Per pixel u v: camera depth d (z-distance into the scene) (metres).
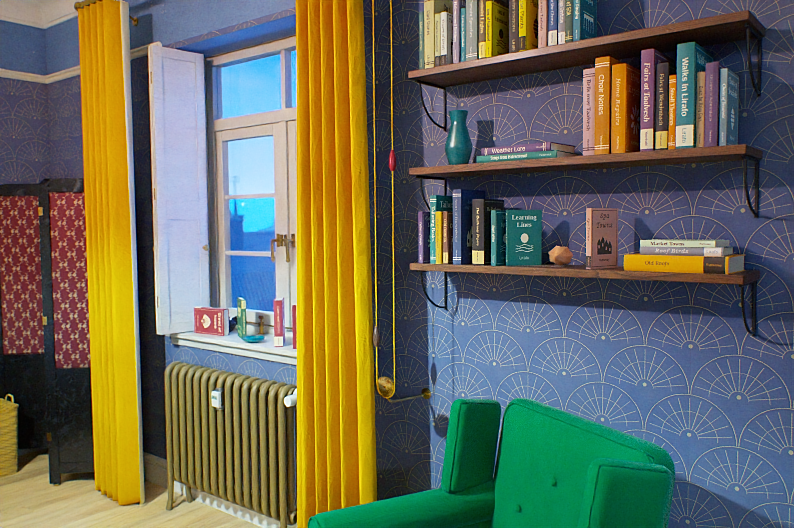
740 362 1.943
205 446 3.265
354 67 2.402
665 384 2.076
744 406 1.942
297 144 2.657
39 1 4.201
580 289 2.229
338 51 2.441
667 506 1.585
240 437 3.121
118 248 3.445
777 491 1.901
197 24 3.407
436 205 2.345
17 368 4.209
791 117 1.833
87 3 3.549
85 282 3.768
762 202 1.887
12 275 4.171
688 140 1.809
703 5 1.954
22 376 4.215
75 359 3.784
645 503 1.558
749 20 1.711
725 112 1.764
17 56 4.262
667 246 1.882
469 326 2.502
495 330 2.435
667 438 2.080
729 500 1.980
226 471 3.447
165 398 3.447
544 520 1.917
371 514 1.944
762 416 1.915
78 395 3.799
